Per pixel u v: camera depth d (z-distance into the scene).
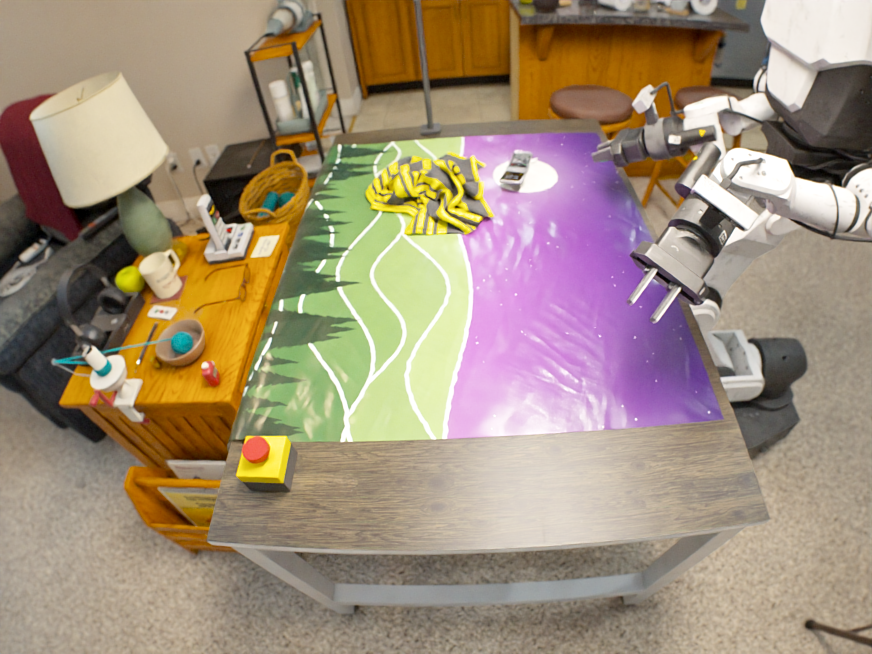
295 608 1.200
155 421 1.082
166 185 2.391
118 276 1.167
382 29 3.034
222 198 2.049
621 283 0.920
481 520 0.640
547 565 1.241
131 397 0.962
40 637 1.104
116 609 1.184
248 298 1.159
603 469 0.674
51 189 1.354
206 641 1.134
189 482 1.066
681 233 0.636
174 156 2.257
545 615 1.152
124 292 1.127
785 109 0.699
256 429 0.754
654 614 1.117
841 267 1.912
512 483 0.673
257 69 1.961
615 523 0.619
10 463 1.537
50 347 1.229
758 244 0.861
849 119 0.613
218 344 1.064
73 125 0.849
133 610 1.185
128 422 1.090
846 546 1.139
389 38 3.086
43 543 1.319
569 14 1.658
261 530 0.646
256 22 1.797
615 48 1.937
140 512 1.083
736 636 1.042
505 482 0.675
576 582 1.009
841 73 0.559
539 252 0.996
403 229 1.084
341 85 3.089
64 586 1.222
